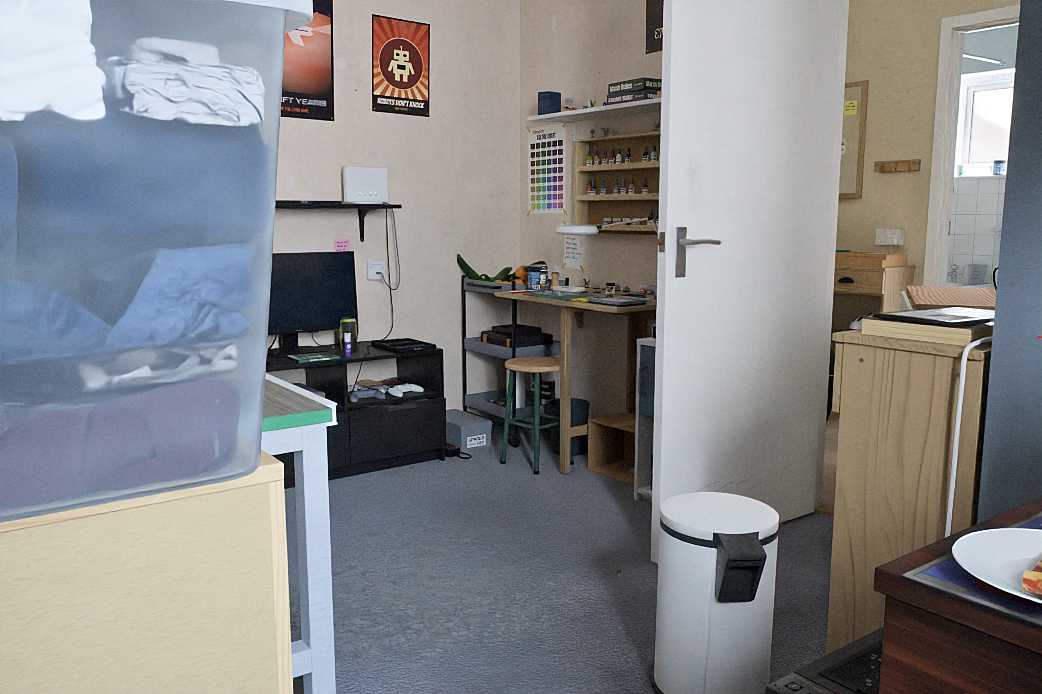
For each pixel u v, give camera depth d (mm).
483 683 2017
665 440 2626
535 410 3598
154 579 811
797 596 2472
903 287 4565
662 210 2526
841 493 1677
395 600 2446
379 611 2379
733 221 2687
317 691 1747
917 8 4494
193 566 831
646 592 2498
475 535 2938
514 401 3971
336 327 3679
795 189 2849
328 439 3456
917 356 1527
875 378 1597
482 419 4071
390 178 3976
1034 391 1366
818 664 1214
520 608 2396
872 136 4761
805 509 3106
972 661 803
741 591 1811
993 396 1417
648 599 2453
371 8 3820
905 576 829
